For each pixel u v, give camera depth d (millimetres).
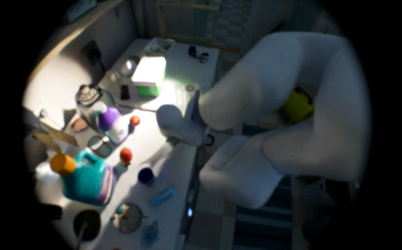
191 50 1083
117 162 660
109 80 935
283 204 1465
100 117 548
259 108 187
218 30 3304
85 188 420
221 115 244
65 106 788
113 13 974
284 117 2064
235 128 1938
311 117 2087
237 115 221
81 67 841
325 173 167
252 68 173
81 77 859
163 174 642
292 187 1563
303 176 1520
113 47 1079
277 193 1524
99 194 491
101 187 501
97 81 1003
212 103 249
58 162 362
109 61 1075
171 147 709
